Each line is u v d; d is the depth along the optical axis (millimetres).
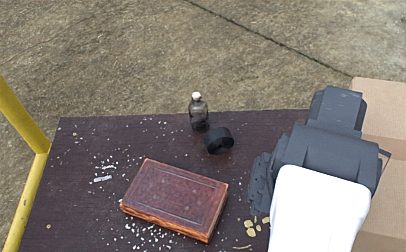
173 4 3458
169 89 2805
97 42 3198
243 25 3204
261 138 752
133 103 2744
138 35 3218
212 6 3398
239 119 786
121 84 2871
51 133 2624
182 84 2828
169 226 628
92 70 2989
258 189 447
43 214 683
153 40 3164
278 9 3306
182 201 641
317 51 2947
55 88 2893
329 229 228
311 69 2832
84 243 644
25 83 2950
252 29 3164
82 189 709
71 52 3141
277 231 231
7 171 2455
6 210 2281
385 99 467
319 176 258
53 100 2817
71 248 640
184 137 767
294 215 238
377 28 3065
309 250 218
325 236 225
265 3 3372
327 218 234
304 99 2657
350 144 280
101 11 3467
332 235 227
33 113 2751
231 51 3015
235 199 675
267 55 2958
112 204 685
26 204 927
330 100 353
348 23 3127
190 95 2754
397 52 2881
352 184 253
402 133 433
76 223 667
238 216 655
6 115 881
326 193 248
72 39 3245
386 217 371
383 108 458
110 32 3269
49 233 659
